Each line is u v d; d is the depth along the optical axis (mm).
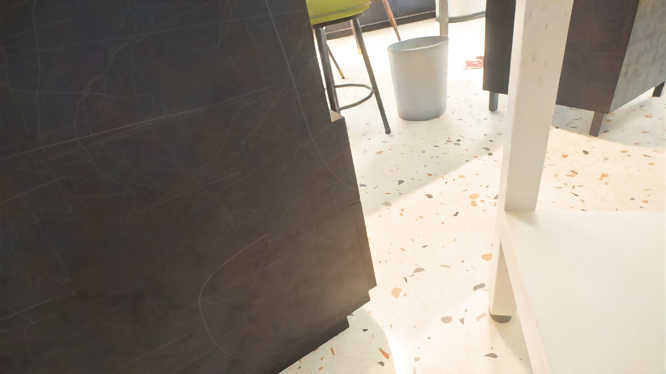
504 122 1065
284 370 493
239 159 302
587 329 244
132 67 232
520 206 366
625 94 825
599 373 218
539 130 312
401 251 660
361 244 442
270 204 339
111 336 307
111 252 276
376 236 712
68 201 245
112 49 222
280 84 294
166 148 266
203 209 304
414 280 592
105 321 298
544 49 272
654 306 249
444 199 778
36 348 275
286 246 373
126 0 216
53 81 213
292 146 325
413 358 472
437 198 786
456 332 493
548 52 273
